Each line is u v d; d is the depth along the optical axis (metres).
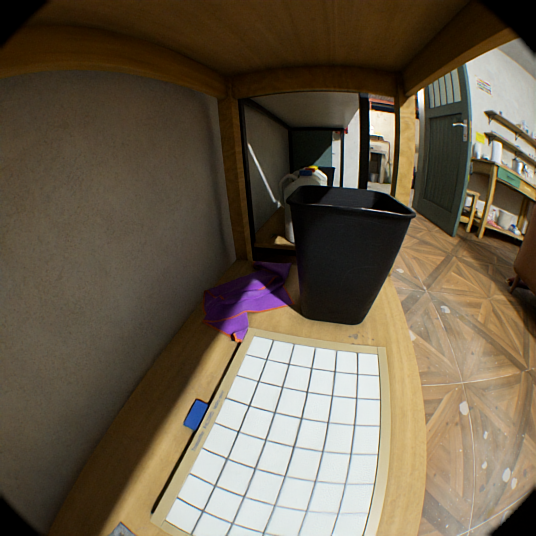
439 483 0.123
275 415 0.234
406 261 0.921
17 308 0.108
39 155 0.106
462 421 0.226
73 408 0.167
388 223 0.235
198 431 0.209
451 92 0.650
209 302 0.483
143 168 0.301
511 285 0.568
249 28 0.149
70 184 0.171
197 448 0.186
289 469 0.162
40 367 0.130
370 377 0.264
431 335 0.500
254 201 0.895
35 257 0.137
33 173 0.107
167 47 0.159
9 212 0.087
